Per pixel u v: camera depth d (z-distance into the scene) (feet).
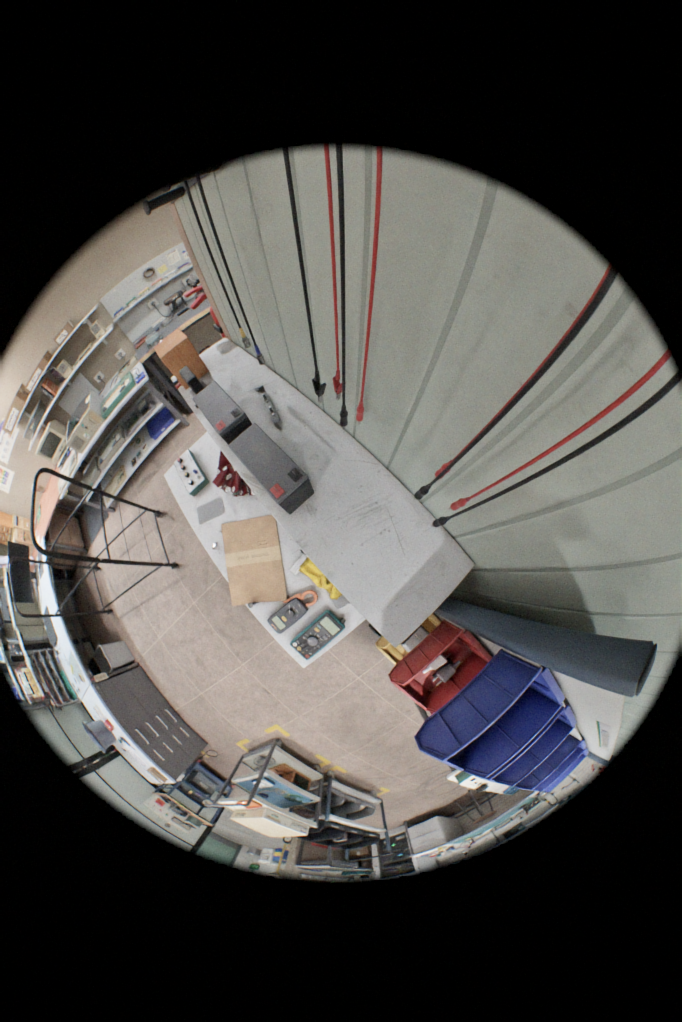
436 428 0.851
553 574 0.717
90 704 1.897
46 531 3.094
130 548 5.204
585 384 0.239
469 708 0.676
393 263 0.366
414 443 1.059
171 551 5.166
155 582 4.992
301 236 0.397
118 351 3.363
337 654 4.603
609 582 0.397
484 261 0.204
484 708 0.609
